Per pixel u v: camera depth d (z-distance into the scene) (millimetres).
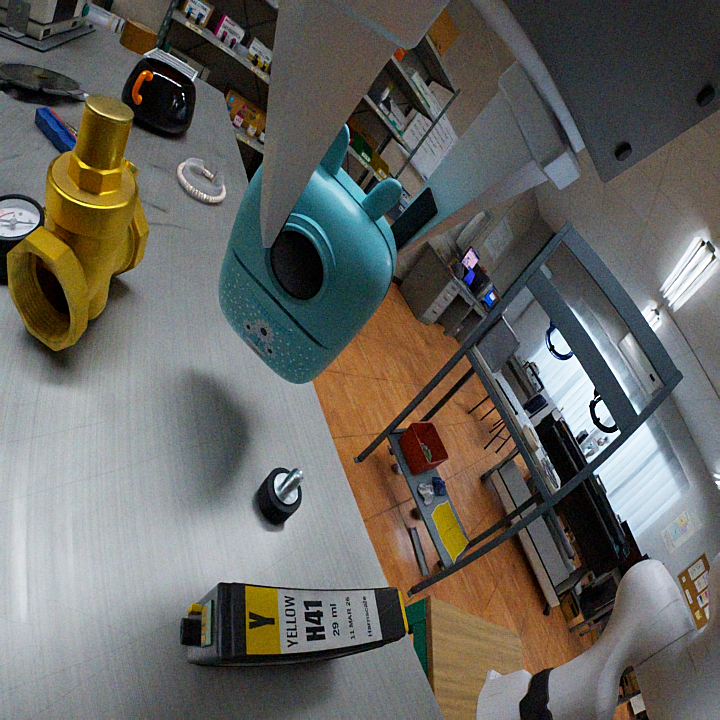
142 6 1071
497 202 100
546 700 289
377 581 183
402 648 161
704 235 1197
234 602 73
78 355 118
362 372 2183
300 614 84
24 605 51
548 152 70
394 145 2825
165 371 158
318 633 84
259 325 138
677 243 1586
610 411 817
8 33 136
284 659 76
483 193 93
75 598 69
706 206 1051
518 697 332
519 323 5290
